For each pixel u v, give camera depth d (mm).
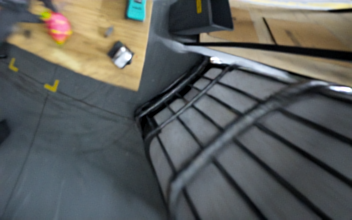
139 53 286
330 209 306
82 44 312
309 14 786
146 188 685
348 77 658
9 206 753
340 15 772
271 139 372
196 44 845
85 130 854
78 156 784
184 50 994
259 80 504
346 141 348
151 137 554
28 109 961
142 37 299
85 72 285
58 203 718
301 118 382
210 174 364
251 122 397
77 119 895
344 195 313
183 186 361
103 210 683
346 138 348
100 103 927
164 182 408
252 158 354
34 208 730
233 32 779
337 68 672
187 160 390
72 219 692
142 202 672
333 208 306
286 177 331
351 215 301
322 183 322
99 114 894
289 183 318
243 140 385
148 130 622
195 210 332
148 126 650
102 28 322
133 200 678
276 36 741
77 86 1002
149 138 554
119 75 273
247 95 467
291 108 410
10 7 161
